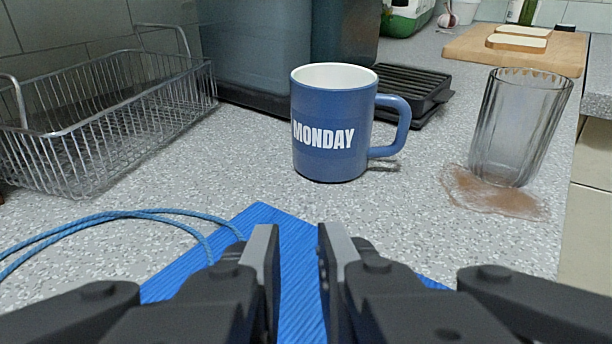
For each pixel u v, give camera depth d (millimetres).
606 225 702
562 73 658
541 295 53
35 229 289
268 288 71
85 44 504
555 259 271
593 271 752
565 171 379
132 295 56
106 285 56
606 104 590
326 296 81
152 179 353
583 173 686
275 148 411
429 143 428
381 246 279
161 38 595
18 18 435
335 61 481
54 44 474
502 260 269
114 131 441
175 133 439
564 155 408
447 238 288
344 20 462
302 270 251
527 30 850
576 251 755
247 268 66
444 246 281
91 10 497
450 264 265
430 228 298
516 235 293
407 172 372
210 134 438
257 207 311
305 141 333
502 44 733
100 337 51
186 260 257
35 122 459
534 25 1087
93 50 515
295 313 222
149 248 273
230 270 62
